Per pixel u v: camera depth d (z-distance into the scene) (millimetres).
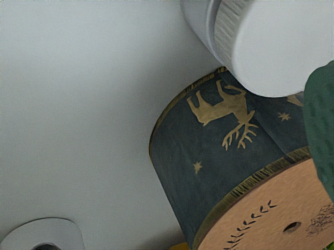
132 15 144
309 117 66
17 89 146
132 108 174
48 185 186
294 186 137
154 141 186
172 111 176
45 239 189
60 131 167
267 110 152
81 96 159
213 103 163
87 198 203
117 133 181
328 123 60
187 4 138
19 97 148
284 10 110
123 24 145
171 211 243
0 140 158
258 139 143
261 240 156
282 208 145
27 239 189
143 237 250
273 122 147
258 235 152
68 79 152
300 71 131
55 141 170
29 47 137
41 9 130
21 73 142
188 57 168
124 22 145
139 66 161
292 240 170
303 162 128
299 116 150
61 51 143
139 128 184
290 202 144
